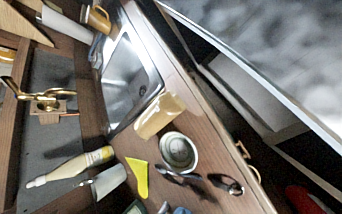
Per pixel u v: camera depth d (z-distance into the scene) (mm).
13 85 187
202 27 203
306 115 125
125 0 329
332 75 104
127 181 319
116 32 376
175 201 197
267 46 141
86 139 381
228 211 136
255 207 117
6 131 212
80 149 356
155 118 151
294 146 619
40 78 366
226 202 138
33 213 209
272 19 135
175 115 155
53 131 320
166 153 193
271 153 695
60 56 484
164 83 210
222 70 697
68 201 262
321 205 315
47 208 228
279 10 130
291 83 126
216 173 148
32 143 267
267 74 142
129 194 315
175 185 196
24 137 260
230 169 137
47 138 299
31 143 266
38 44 425
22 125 275
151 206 245
